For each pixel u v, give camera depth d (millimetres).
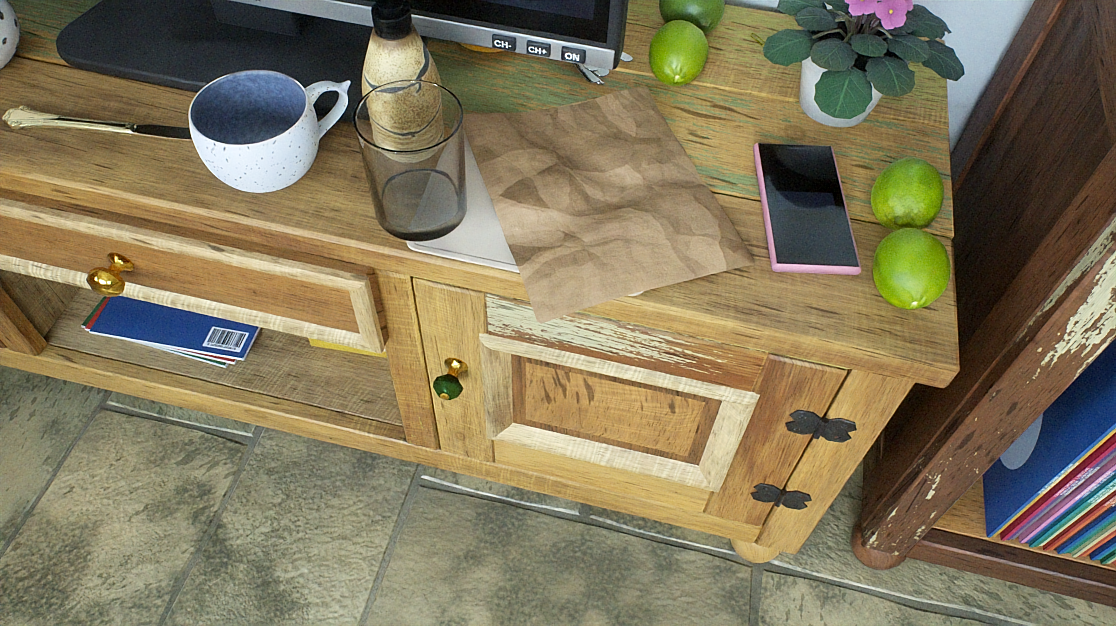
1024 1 881
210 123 732
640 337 763
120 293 822
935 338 675
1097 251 619
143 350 1122
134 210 752
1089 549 975
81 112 798
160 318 1136
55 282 1129
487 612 1068
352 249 720
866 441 806
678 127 814
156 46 834
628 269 690
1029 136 806
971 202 927
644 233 710
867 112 810
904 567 1120
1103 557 987
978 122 943
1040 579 999
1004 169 852
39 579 1076
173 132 779
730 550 1126
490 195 743
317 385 1099
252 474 1169
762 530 1009
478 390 906
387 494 1157
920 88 859
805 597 1092
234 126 754
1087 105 700
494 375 864
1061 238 680
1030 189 777
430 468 1182
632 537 1132
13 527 1116
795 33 767
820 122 821
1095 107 685
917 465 902
